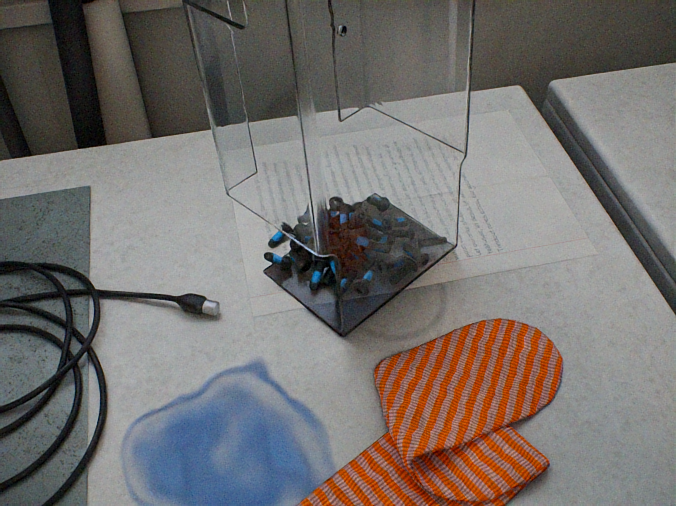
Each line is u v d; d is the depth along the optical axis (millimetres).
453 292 486
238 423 422
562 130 639
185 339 463
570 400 429
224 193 554
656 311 472
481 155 579
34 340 463
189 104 731
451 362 442
